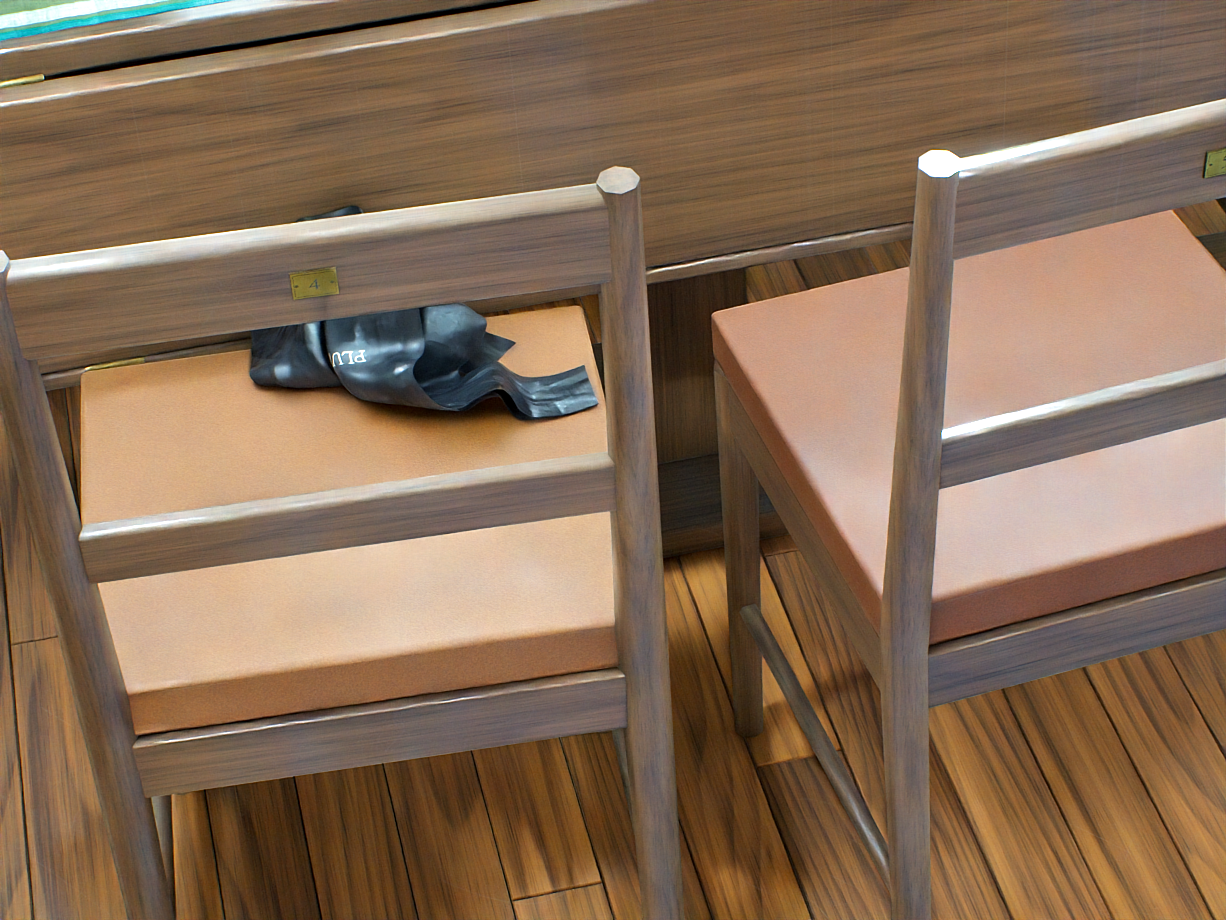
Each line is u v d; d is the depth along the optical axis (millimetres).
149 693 2109
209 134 2362
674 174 2486
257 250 1812
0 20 2347
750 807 2632
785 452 2294
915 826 2236
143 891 2199
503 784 2674
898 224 2576
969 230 1856
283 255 1817
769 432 2326
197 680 2110
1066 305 2404
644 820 2237
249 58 2338
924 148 2527
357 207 2430
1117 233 2482
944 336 1915
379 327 2331
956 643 2163
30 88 2322
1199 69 2539
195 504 2267
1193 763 2642
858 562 2171
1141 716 2693
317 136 2386
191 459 2312
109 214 2388
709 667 2781
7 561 2968
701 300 2849
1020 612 2167
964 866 2559
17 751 2747
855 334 2390
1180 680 2728
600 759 2692
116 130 2341
